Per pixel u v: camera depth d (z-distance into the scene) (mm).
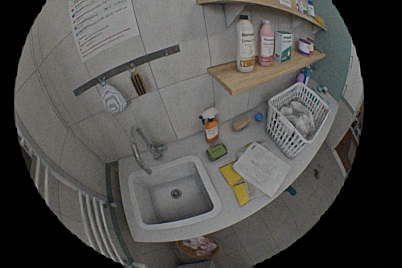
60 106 399
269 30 406
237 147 678
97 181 529
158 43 449
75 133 516
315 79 942
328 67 662
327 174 648
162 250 481
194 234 339
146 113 612
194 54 522
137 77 449
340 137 672
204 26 460
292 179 417
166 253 465
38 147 168
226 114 810
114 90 440
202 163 649
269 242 388
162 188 733
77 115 471
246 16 361
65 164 327
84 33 302
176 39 461
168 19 405
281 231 450
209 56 548
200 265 288
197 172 672
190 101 657
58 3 124
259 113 753
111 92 435
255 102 852
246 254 359
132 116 594
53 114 355
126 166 682
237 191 479
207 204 607
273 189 414
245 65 473
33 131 161
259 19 493
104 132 587
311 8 362
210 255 454
